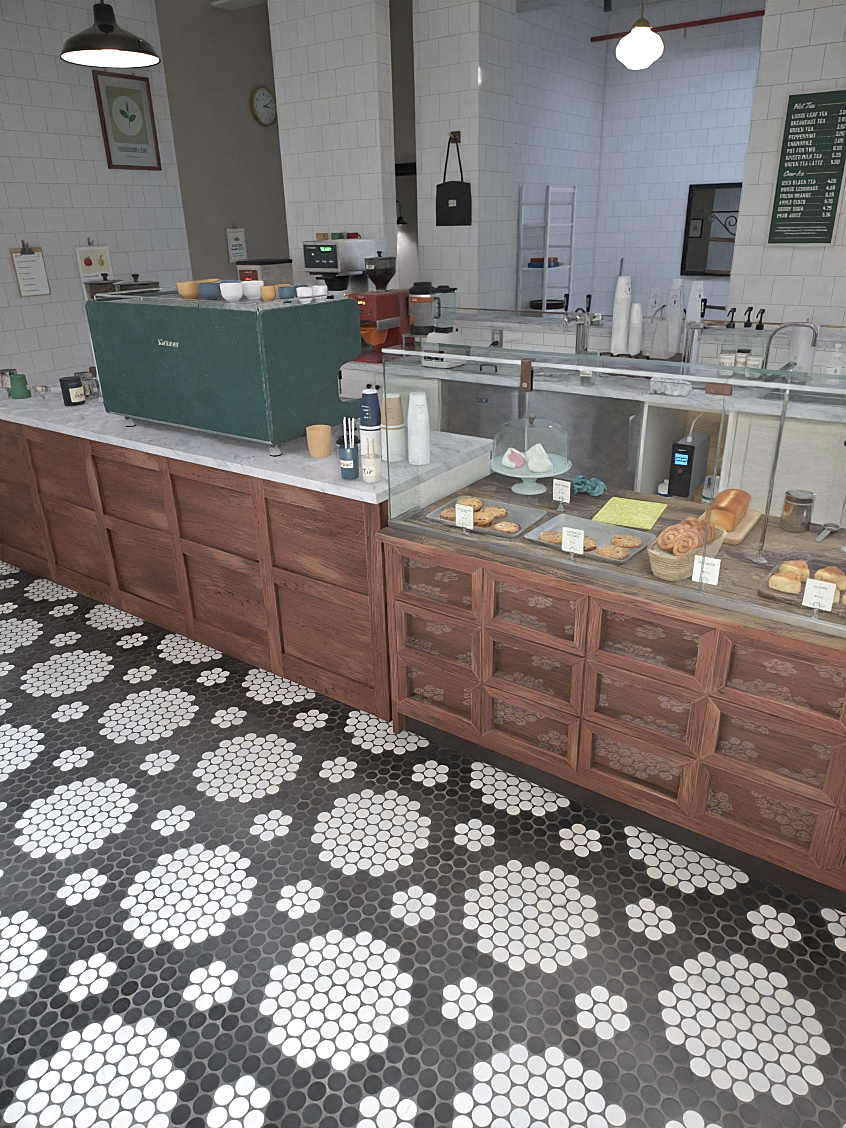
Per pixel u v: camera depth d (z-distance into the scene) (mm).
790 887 2125
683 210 7929
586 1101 1635
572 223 7373
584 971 1916
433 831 2366
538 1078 1681
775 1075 1675
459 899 2128
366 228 5270
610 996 1853
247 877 2216
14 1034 1800
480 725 2550
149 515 3373
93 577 3858
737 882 2159
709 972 1906
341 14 4831
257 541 2966
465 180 5159
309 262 4767
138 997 1879
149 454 3184
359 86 4931
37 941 2034
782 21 3885
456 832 2360
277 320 2722
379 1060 1725
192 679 3189
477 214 5194
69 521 3803
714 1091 1648
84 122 5428
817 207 4060
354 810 2458
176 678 3199
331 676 2993
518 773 2578
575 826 2372
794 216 4134
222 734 2841
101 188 5631
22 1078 1706
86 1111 1640
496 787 2542
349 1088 1671
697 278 8076
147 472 3269
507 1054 1731
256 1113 1628
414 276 8863
